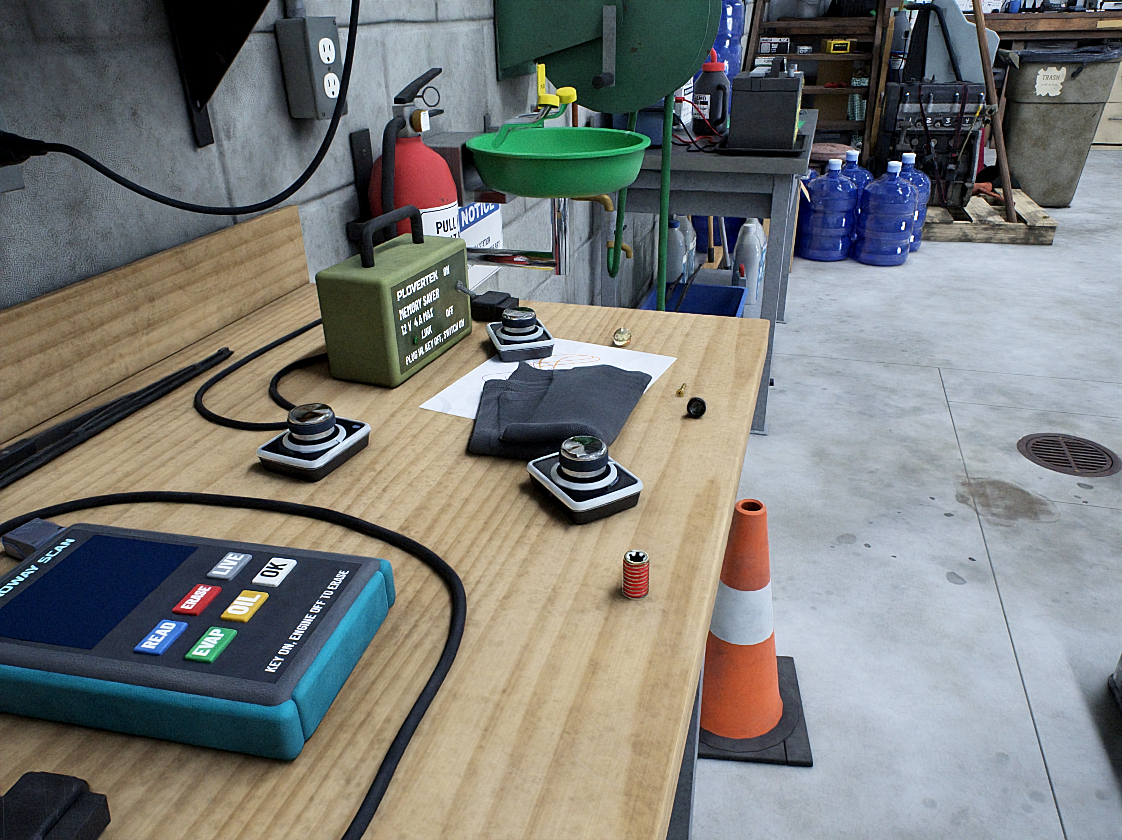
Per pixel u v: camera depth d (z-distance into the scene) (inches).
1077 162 202.20
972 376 117.48
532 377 30.97
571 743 15.78
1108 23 263.02
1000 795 56.03
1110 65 190.87
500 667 17.61
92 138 30.13
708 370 31.62
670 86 63.18
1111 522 84.62
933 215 183.14
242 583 18.01
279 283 40.03
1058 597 74.23
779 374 119.17
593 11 61.61
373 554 21.31
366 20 46.56
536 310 38.13
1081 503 87.83
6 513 23.34
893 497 89.36
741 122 88.70
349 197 46.92
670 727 16.09
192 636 16.52
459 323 34.12
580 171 48.74
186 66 33.66
